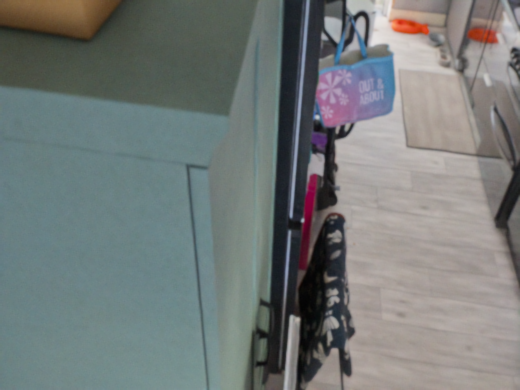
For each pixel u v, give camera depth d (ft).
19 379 2.453
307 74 4.722
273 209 5.449
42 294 1.939
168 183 1.467
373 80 8.691
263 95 2.998
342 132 9.984
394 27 16.042
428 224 10.593
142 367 2.167
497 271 9.827
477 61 12.664
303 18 4.438
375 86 8.730
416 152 12.139
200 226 1.570
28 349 2.239
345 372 6.746
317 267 7.767
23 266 1.844
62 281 1.862
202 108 1.307
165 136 1.359
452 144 12.345
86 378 2.316
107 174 1.484
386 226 10.516
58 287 1.891
